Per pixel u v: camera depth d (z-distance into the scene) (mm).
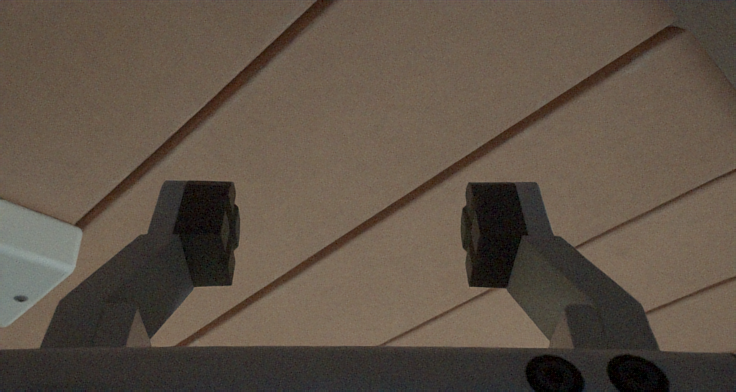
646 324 113
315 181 338
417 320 467
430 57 281
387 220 370
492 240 131
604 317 114
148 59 268
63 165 311
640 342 111
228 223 144
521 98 306
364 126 310
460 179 347
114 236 358
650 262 434
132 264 123
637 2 270
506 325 488
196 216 132
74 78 272
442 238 389
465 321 477
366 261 401
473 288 439
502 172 346
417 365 99
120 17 252
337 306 441
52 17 250
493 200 136
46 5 246
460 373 98
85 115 288
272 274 404
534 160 341
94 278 120
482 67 289
